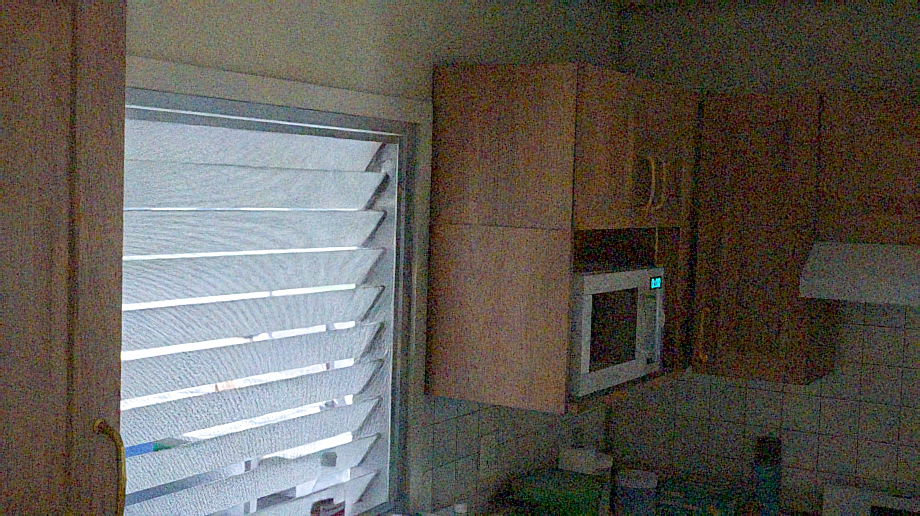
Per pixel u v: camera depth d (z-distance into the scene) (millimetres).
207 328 2041
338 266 2367
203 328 2034
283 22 2147
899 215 2814
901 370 3126
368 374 2485
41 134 1298
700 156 3406
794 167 2941
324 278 2329
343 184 2453
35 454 1317
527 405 2509
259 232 2149
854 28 3165
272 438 2310
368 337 2478
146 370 1921
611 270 2667
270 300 2188
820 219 2912
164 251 2057
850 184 2878
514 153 2503
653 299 2825
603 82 2491
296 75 2189
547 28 3093
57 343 1341
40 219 1304
